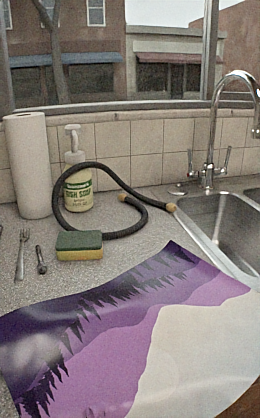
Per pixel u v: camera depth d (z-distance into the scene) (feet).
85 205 2.290
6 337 1.022
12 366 0.952
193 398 0.911
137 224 1.997
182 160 2.779
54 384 0.930
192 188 2.719
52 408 0.855
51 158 2.454
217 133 2.741
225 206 2.649
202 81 2.868
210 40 2.559
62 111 2.509
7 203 2.532
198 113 2.629
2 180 2.426
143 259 1.695
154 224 2.096
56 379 0.947
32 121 1.911
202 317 1.237
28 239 1.939
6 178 2.428
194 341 1.114
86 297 1.340
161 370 0.994
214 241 2.786
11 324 1.071
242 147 2.888
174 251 1.723
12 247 1.844
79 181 2.181
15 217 2.262
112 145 2.539
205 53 2.716
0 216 2.284
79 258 1.694
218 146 2.810
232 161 2.933
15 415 0.837
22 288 1.463
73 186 2.191
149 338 1.142
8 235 1.993
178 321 1.225
